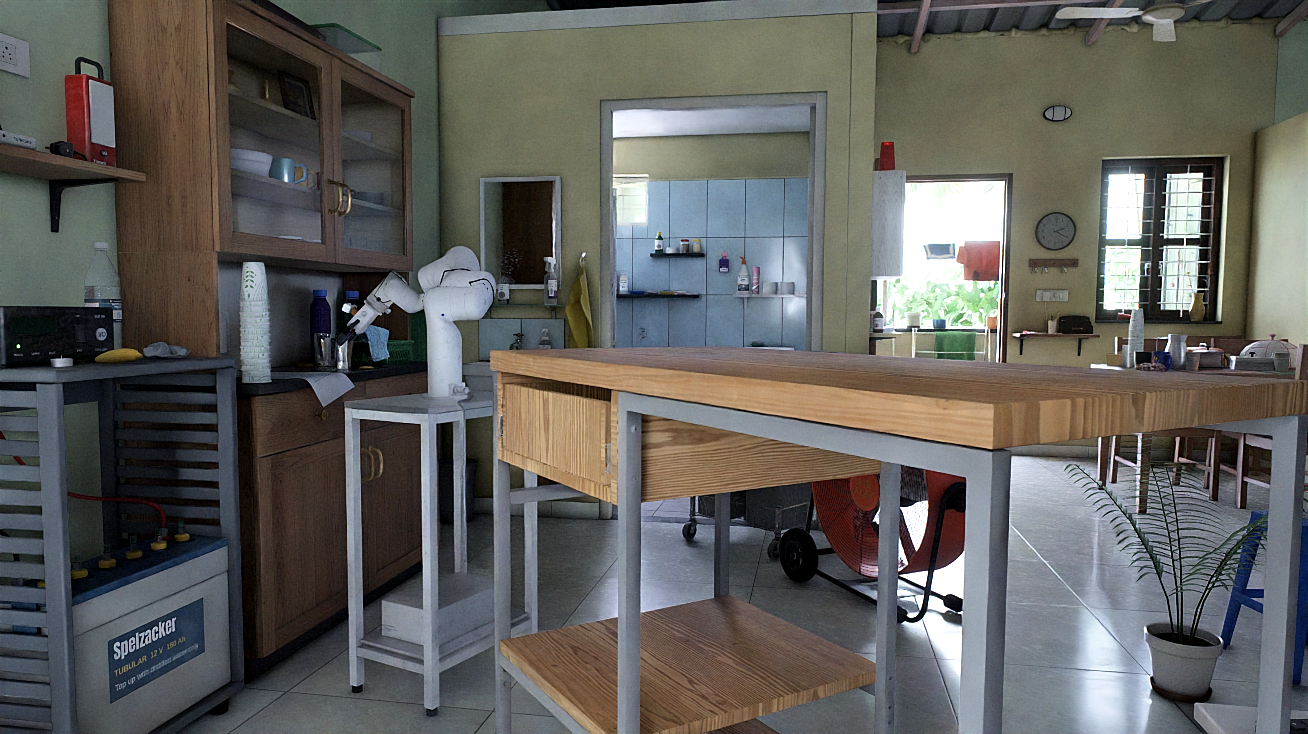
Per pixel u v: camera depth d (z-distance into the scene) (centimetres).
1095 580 347.6
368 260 316.4
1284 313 572.5
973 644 66.5
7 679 180.3
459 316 242.3
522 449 141.1
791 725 223.4
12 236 211.5
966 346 837.2
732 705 128.4
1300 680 250.3
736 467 124.4
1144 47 623.6
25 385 208.5
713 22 418.0
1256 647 278.1
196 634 216.1
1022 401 66.3
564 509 447.9
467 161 445.3
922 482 303.3
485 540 402.8
